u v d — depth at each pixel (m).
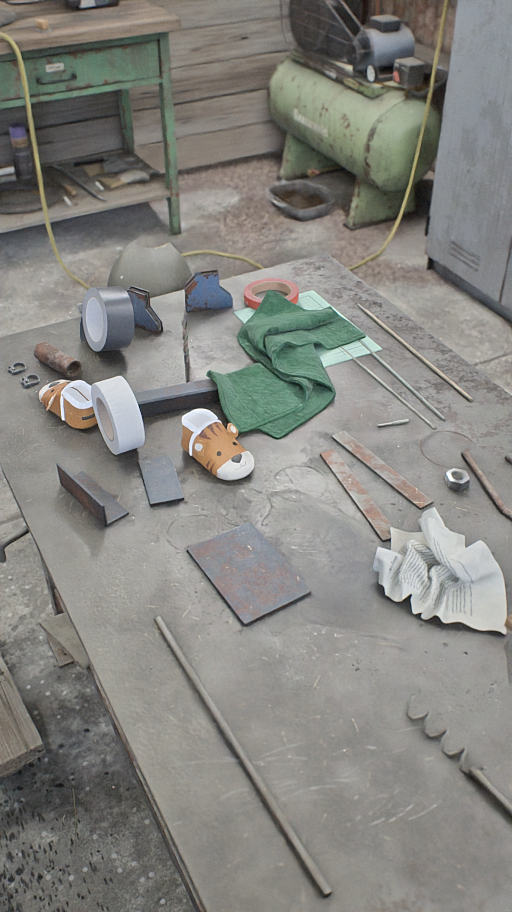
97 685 1.661
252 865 0.830
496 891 0.810
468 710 0.961
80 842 1.660
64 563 1.138
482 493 1.236
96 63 3.115
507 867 0.827
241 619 1.056
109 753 1.805
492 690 0.981
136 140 3.949
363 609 1.073
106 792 1.738
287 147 4.046
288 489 1.246
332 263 1.782
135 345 1.547
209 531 1.181
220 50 3.892
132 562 1.138
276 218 3.812
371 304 1.652
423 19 3.842
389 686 0.986
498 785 0.892
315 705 0.967
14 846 1.655
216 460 1.258
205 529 1.185
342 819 0.865
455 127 2.996
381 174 3.472
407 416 1.378
